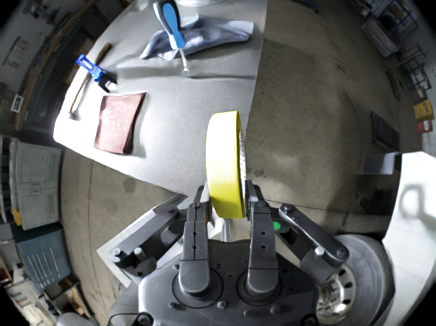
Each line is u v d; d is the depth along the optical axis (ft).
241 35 1.052
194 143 1.041
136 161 1.050
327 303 1.409
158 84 1.099
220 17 1.156
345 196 3.559
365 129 3.695
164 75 1.104
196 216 0.284
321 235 0.191
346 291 1.248
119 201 3.872
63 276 2.626
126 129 1.052
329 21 4.249
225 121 0.396
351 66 3.941
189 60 1.107
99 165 4.006
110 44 1.187
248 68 1.076
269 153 3.805
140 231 0.234
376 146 3.604
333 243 0.165
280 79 3.975
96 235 3.802
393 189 3.335
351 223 3.439
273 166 3.772
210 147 0.363
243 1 1.186
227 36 1.016
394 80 3.349
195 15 1.177
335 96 3.856
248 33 1.027
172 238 0.293
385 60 3.920
